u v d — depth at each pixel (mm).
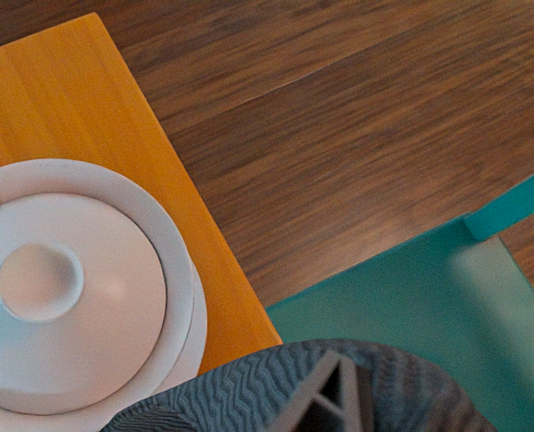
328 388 70
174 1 1211
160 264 235
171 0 1210
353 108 1210
